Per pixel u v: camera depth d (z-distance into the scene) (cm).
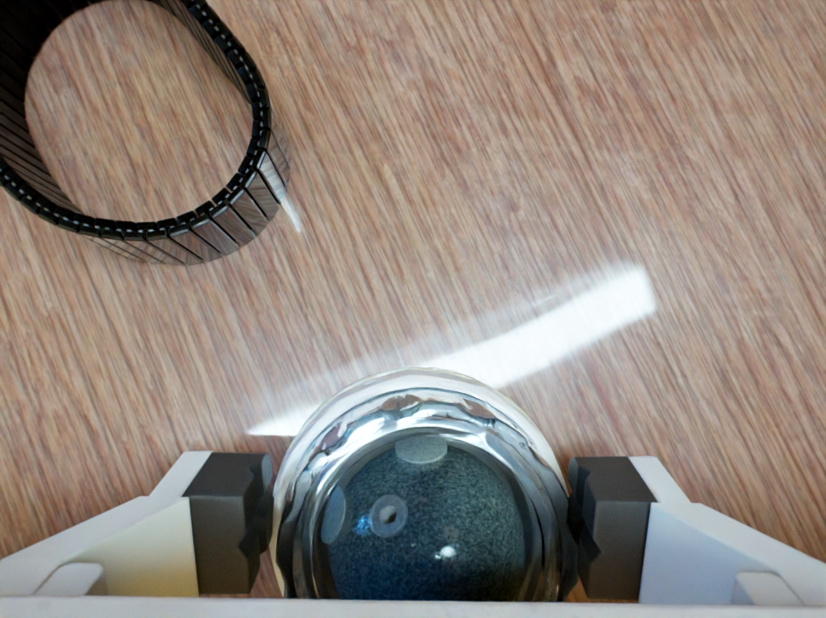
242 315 12.7
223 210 10.7
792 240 13.4
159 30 13.4
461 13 13.7
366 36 13.6
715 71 13.8
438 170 13.3
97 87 13.2
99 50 13.3
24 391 12.3
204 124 13.2
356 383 12.5
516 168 13.4
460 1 13.8
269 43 13.5
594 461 10.4
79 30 13.3
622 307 13.1
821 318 13.2
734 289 13.2
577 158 13.4
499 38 13.7
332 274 12.9
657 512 9.0
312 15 13.6
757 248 13.4
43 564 7.5
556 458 12.6
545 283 13.1
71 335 12.5
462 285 13.0
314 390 12.6
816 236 13.5
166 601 5.9
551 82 13.6
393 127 13.3
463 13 13.7
